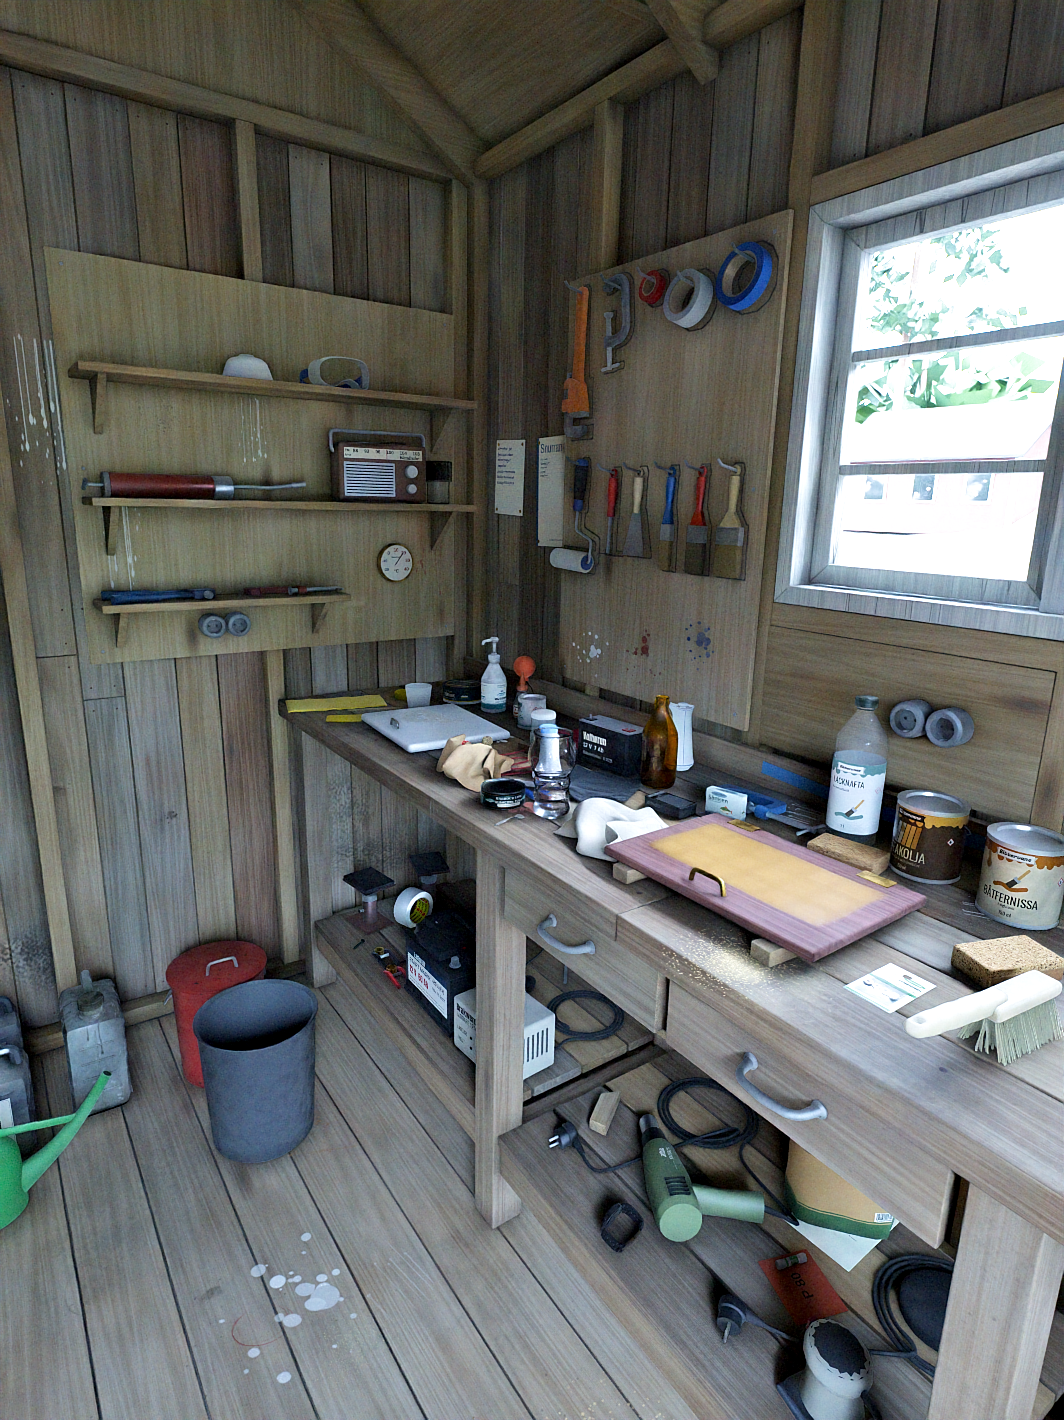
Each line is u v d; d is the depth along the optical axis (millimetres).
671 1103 1702
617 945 1203
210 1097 1782
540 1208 1509
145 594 1932
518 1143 1586
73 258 1816
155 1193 1723
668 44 1656
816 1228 1413
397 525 2390
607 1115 1634
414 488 2244
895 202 1320
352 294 2238
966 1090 801
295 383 1980
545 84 1973
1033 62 1174
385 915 2444
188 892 2325
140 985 2304
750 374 1572
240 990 1932
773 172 1548
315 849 2358
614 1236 1389
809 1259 1354
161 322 1939
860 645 1464
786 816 1504
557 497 2210
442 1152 1850
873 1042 870
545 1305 1501
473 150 2253
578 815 1396
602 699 2072
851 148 1413
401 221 2273
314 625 2289
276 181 2074
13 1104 1762
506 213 2250
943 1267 1340
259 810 2395
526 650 2427
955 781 1350
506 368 2339
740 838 1303
